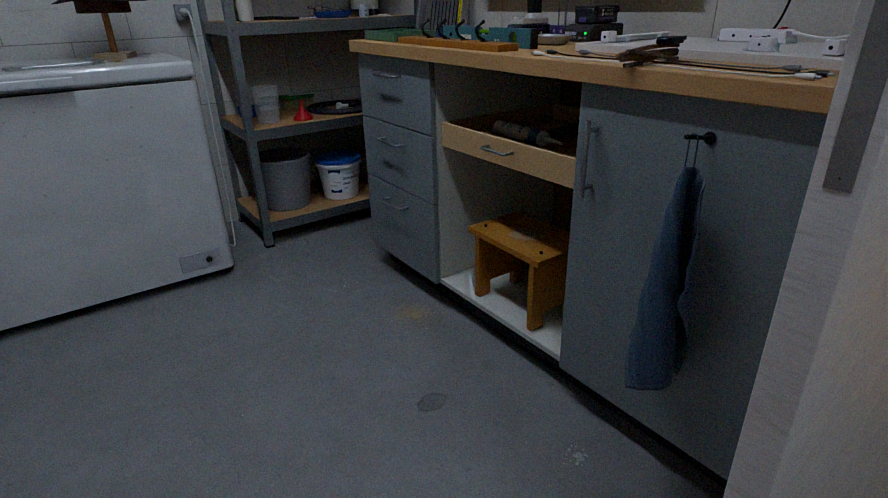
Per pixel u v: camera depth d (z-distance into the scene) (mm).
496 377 1580
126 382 1598
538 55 1244
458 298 1943
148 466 1304
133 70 1769
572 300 1345
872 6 363
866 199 396
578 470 1264
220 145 2610
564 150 1585
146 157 1879
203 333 1827
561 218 2104
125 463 1315
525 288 1822
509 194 1959
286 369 1637
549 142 1593
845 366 531
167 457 1329
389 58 1759
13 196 1696
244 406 1491
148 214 1943
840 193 407
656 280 998
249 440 1375
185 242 2052
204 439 1381
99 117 1760
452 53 1444
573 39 1588
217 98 2520
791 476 550
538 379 1568
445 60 1477
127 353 1732
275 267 2271
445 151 1724
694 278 1046
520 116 1839
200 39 2411
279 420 1438
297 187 2514
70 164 1756
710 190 972
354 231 2607
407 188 1886
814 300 443
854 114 387
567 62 1133
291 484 1246
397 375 1599
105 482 1263
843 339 491
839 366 516
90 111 1741
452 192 1797
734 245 962
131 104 1801
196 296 2060
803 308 452
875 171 387
